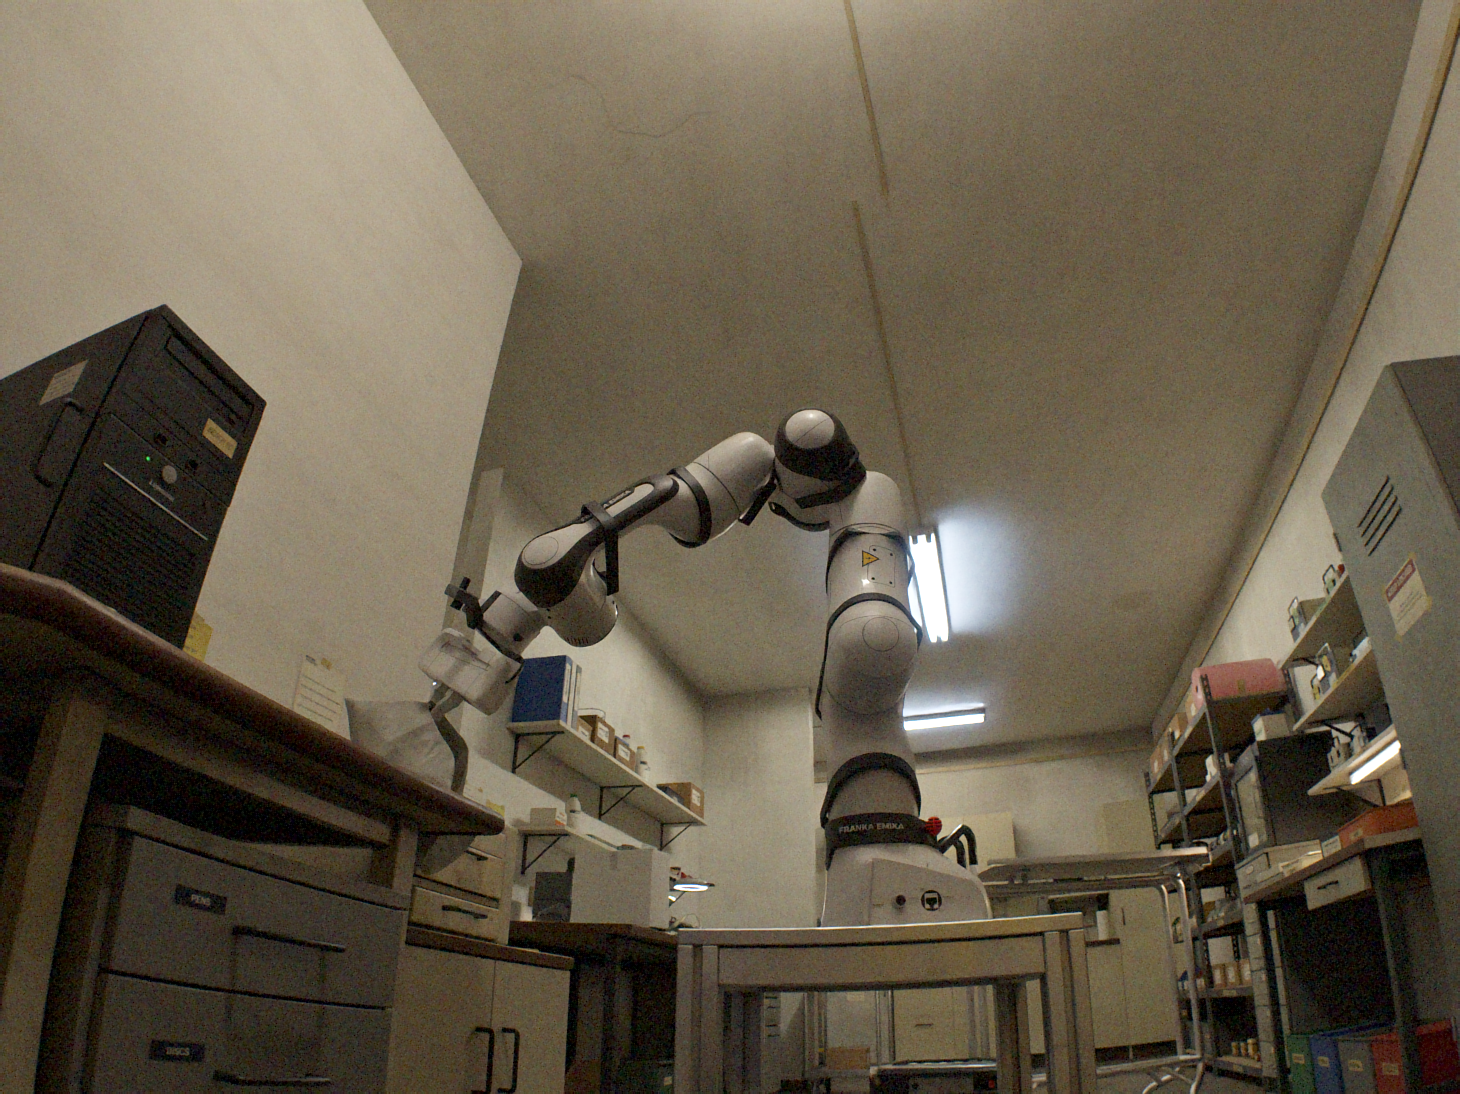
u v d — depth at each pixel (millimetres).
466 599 1132
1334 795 2941
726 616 5050
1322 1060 2128
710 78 2152
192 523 794
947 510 4035
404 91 2077
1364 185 2280
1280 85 2028
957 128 2270
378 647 1801
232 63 1442
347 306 1808
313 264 1696
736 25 2013
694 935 778
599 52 2075
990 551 4369
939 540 4277
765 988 1056
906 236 2629
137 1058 518
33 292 1022
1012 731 6993
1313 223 2442
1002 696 6246
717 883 5505
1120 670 5833
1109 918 6180
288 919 716
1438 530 1611
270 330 1555
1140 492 3871
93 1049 487
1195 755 4434
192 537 793
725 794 5801
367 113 1909
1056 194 2451
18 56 955
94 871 553
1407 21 1770
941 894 892
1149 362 3093
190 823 1073
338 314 1774
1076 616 5049
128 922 546
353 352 1820
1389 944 1697
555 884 3250
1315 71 1968
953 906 885
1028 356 3098
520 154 2355
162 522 755
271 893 703
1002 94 2162
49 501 658
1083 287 2782
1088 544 4298
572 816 3586
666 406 3390
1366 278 2464
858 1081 5288
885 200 2508
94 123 1120
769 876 5440
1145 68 2045
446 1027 1128
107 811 578
